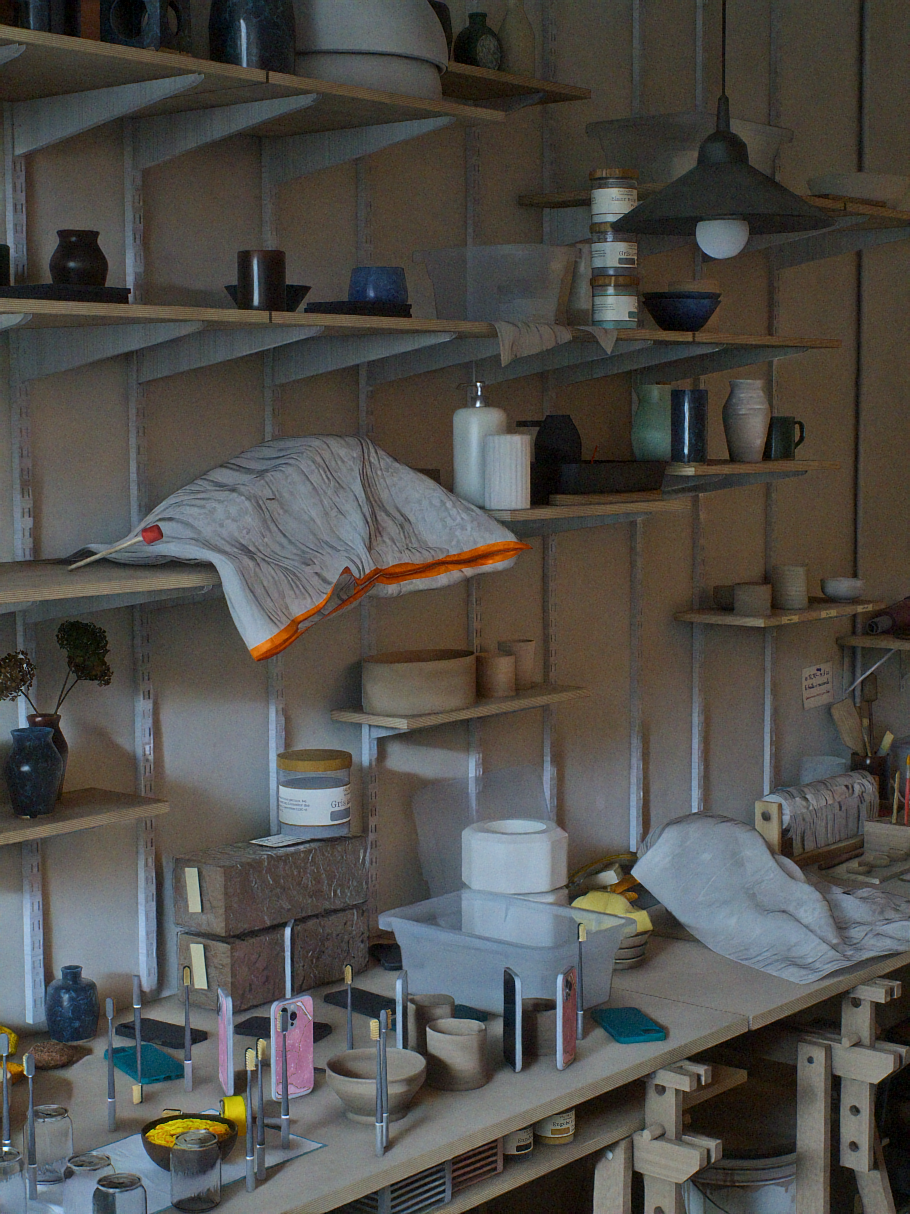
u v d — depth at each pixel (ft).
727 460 14.557
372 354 11.581
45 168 10.815
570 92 13.089
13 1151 8.459
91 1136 9.482
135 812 10.631
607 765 14.997
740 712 16.344
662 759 15.538
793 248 16.159
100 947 11.404
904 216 14.894
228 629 12.014
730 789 16.295
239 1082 10.241
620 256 12.446
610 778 15.035
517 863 12.654
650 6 14.877
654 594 15.335
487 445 11.733
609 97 14.560
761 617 15.044
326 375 12.523
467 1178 10.012
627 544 15.034
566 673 14.554
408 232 13.019
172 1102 9.947
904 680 18.347
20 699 10.861
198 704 11.866
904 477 18.202
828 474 17.188
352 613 12.820
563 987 10.343
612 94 14.586
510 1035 10.435
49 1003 10.873
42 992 11.042
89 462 11.152
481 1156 10.004
